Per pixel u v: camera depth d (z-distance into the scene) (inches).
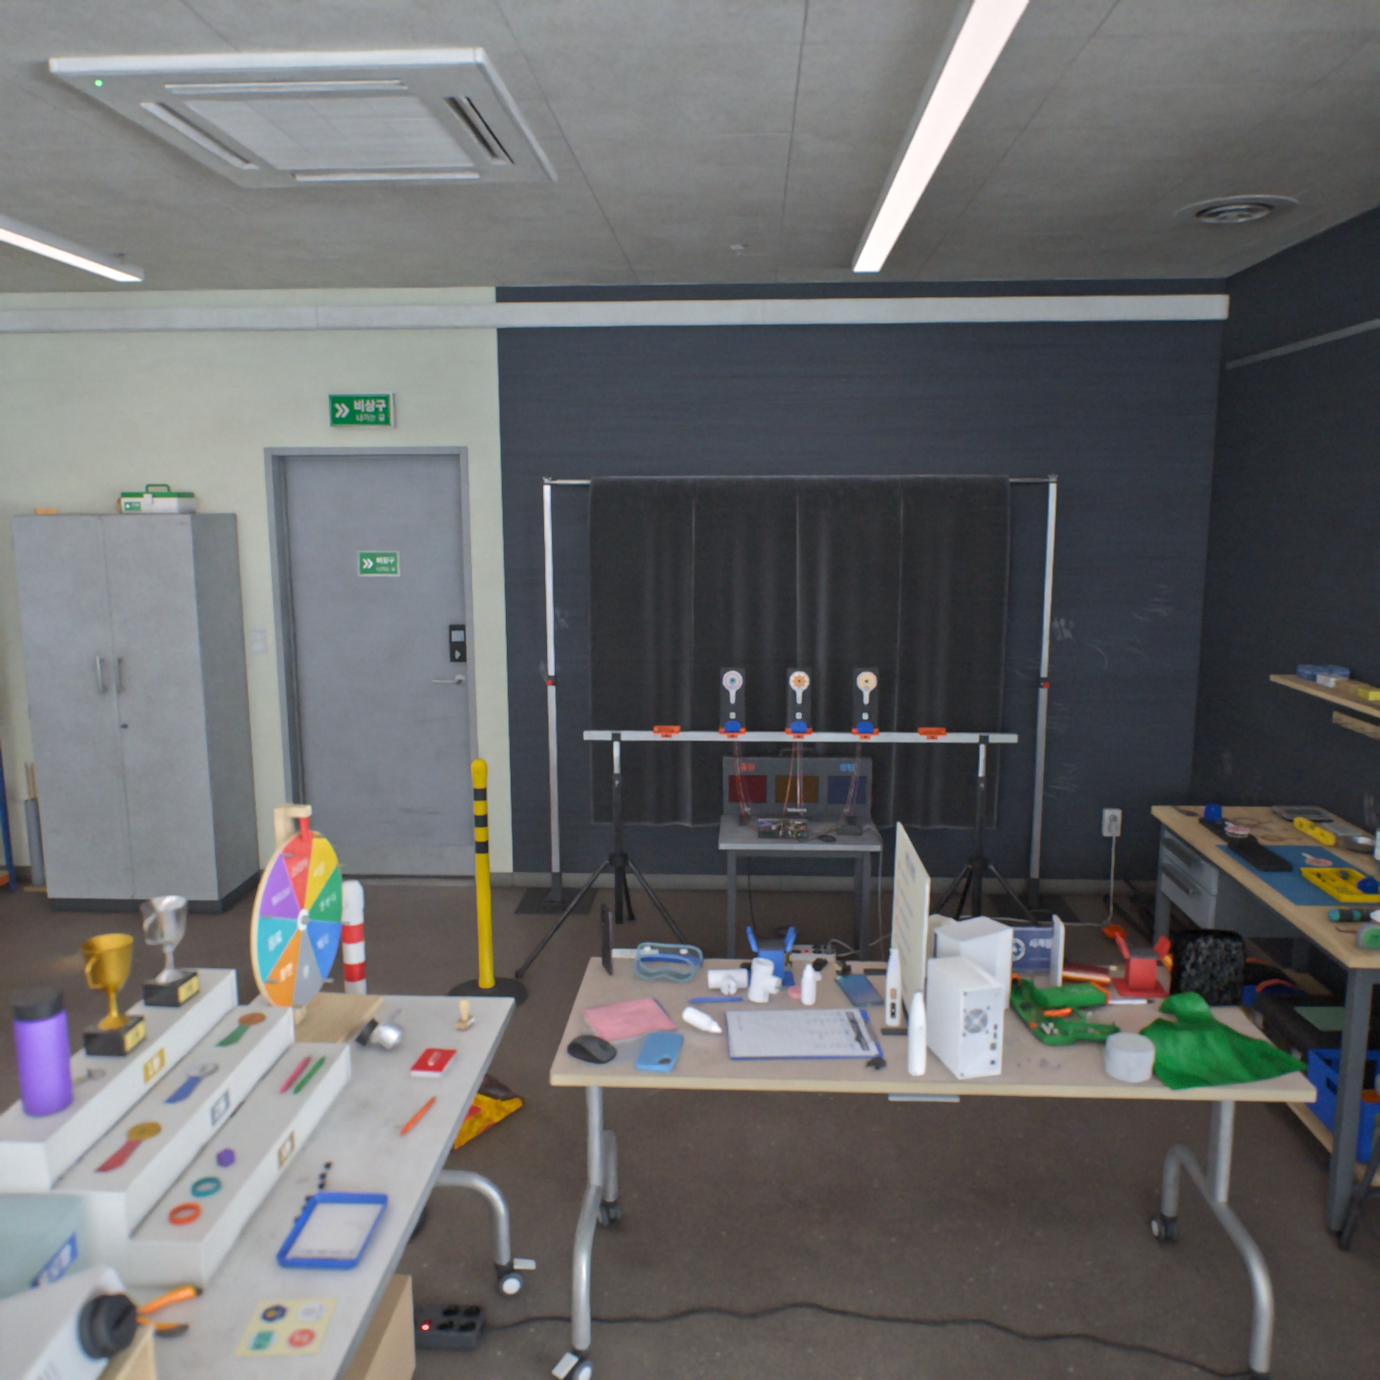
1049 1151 130.63
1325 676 150.38
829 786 182.95
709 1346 100.66
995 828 205.04
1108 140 121.69
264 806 220.94
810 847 173.00
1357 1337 101.50
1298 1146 131.49
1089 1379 96.75
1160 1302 106.00
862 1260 111.99
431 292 203.68
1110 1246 113.97
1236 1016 100.52
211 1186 70.94
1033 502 204.48
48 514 199.32
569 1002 169.88
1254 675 184.84
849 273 192.47
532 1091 144.27
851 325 201.07
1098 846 214.14
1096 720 210.30
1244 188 140.63
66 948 191.06
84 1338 53.39
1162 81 104.58
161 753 201.56
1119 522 204.31
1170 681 208.47
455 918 204.28
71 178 134.75
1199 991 101.81
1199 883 149.41
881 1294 107.18
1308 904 123.48
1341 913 118.16
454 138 116.56
